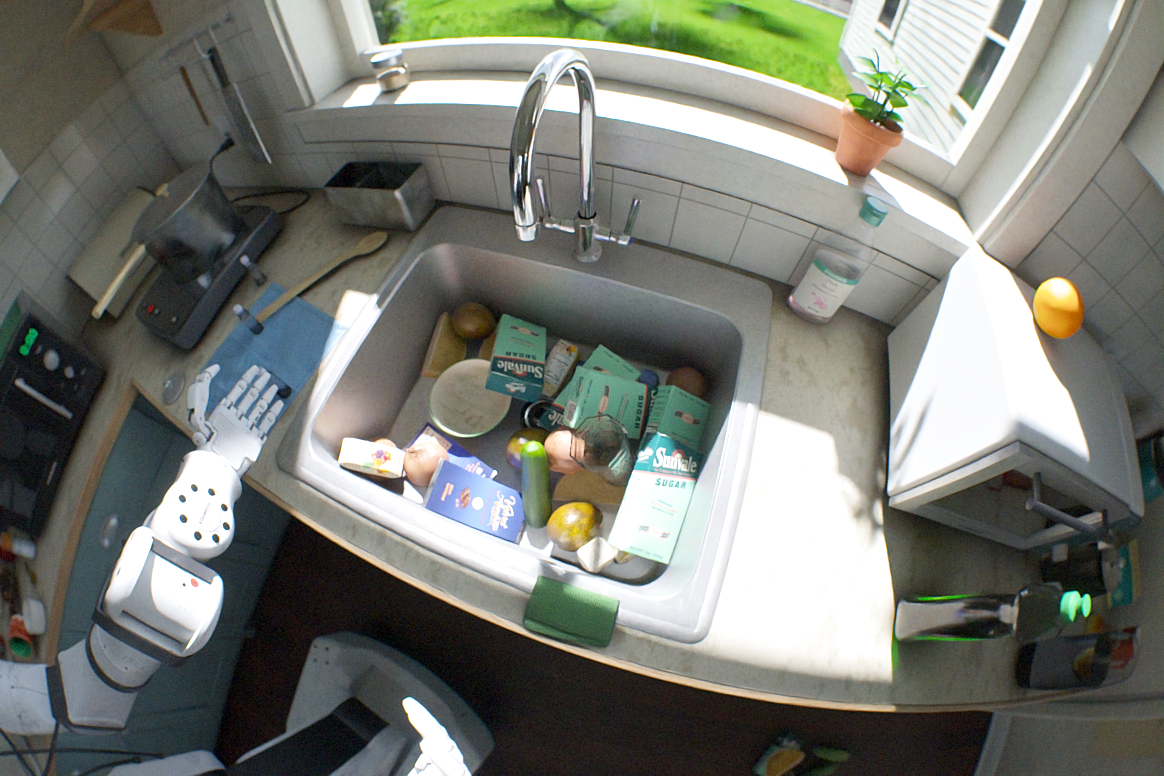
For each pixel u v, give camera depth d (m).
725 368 0.636
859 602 0.406
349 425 0.601
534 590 0.411
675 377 0.691
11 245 0.309
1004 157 0.306
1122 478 0.203
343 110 0.541
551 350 0.793
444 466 0.590
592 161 0.485
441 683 0.893
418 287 0.683
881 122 0.363
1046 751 0.435
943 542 0.428
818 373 0.553
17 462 0.310
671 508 0.557
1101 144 0.147
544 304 0.729
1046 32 0.138
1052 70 0.164
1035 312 0.296
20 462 0.319
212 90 0.531
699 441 0.644
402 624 1.170
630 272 0.632
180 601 0.201
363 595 1.206
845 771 0.868
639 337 0.717
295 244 0.698
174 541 0.224
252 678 1.013
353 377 0.585
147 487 0.644
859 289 0.569
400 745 0.633
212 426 0.344
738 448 0.502
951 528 0.436
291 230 0.722
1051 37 0.138
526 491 0.607
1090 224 0.234
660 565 0.599
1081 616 0.311
